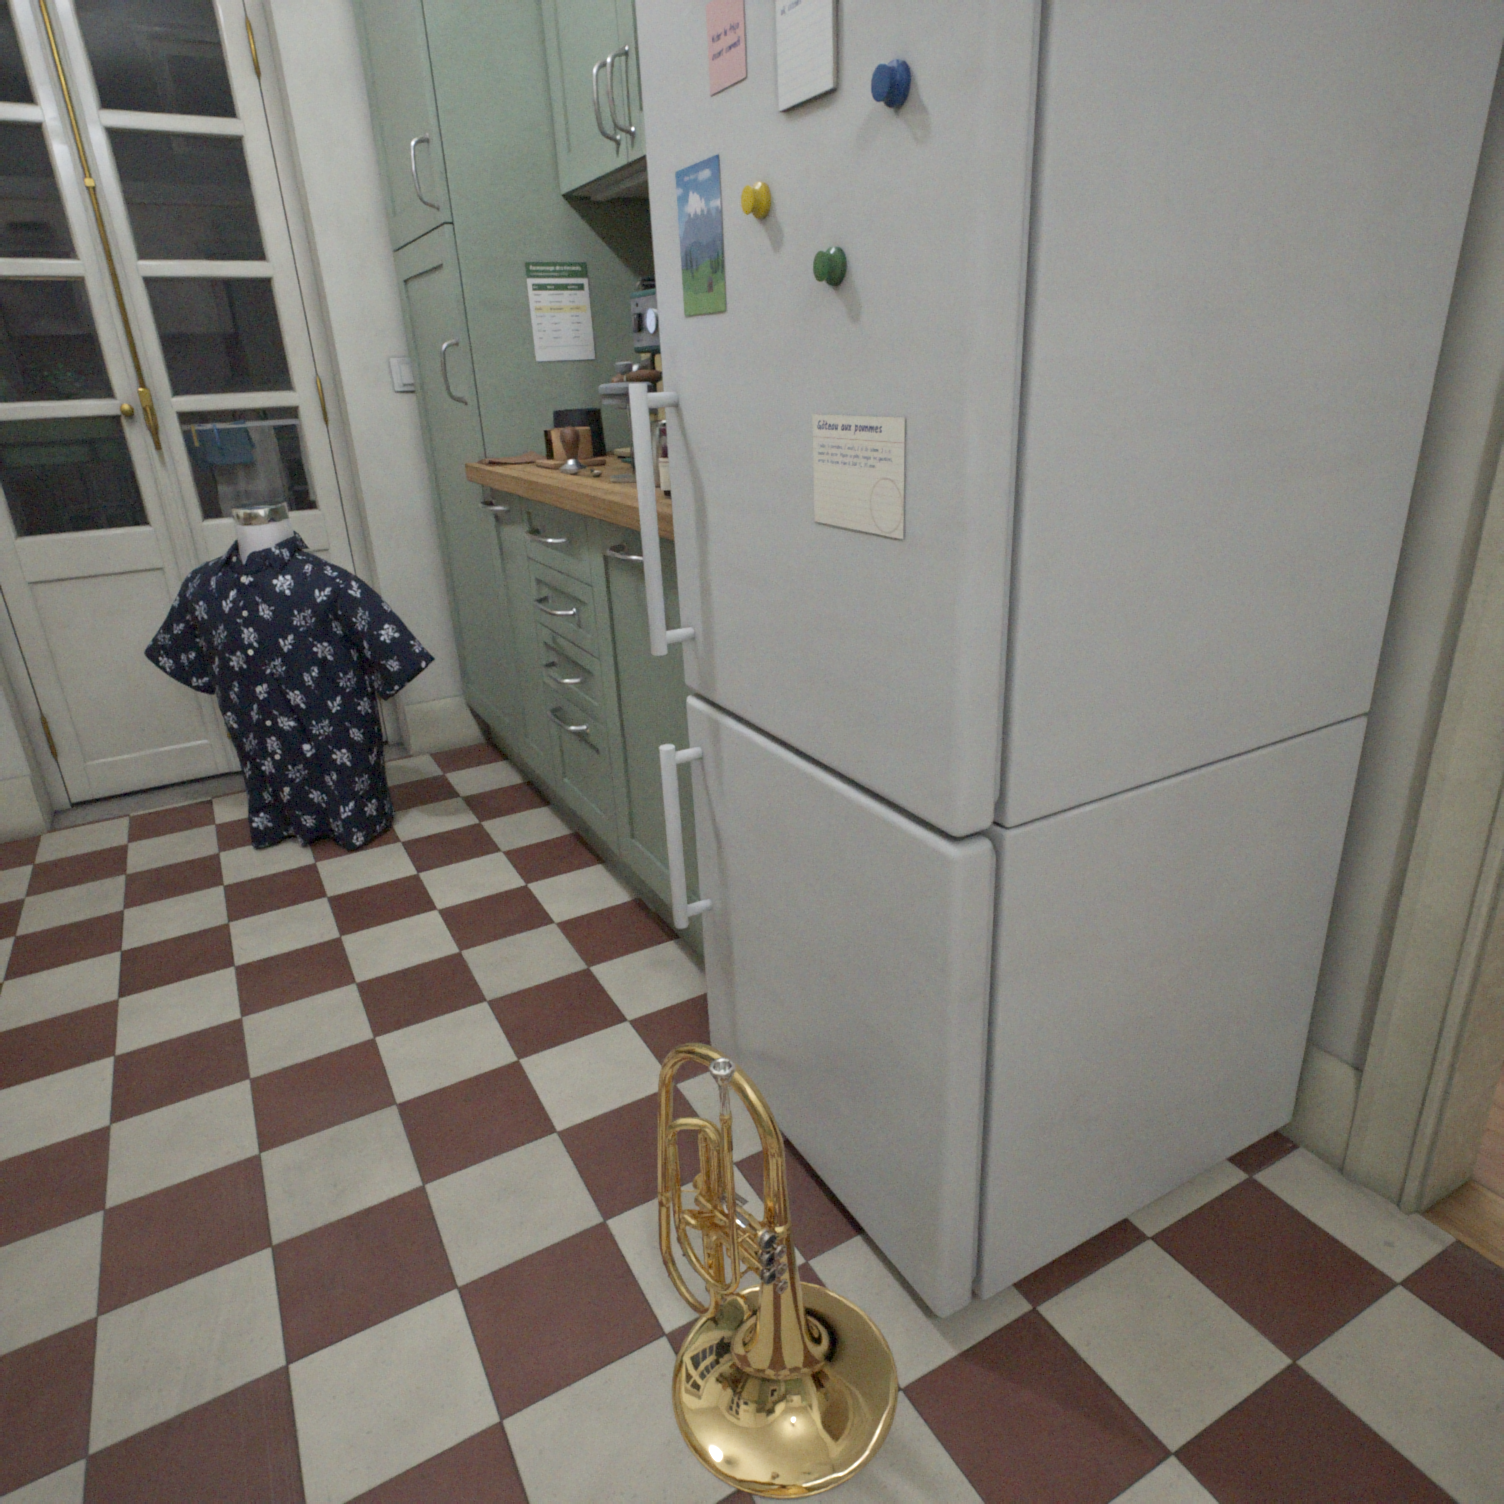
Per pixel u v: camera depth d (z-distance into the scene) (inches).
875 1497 40.85
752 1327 46.66
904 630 37.03
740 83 38.74
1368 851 50.85
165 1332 49.44
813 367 38.52
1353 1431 42.58
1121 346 33.75
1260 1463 41.51
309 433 112.11
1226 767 43.94
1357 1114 53.67
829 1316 48.07
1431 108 37.63
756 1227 40.93
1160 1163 51.44
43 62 92.90
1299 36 33.48
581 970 77.23
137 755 113.40
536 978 76.48
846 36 32.91
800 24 34.45
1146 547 37.28
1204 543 38.80
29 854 101.16
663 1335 48.03
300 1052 69.38
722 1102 37.80
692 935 78.22
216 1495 42.16
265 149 102.67
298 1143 61.12
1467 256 41.73
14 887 94.55
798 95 35.37
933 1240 44.95
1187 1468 41.49
